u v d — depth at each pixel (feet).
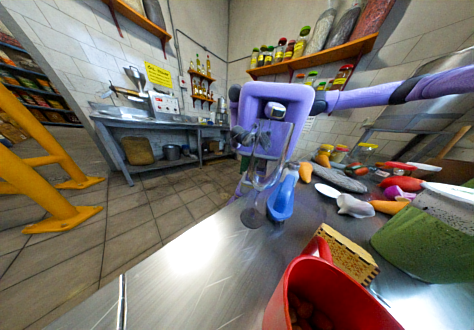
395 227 0.661
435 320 0.536
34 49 3.785
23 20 3.645
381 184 1.594
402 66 3.429
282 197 0.729
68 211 3.297
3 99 3.406
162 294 0.449
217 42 6.691
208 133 6.537
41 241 2.992
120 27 4.447
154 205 4.130
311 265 0.351
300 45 4.223
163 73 5.531
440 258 0.566
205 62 6.611
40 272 2.550
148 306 0.426
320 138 4.993
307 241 0.714
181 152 7.682
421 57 3.272
